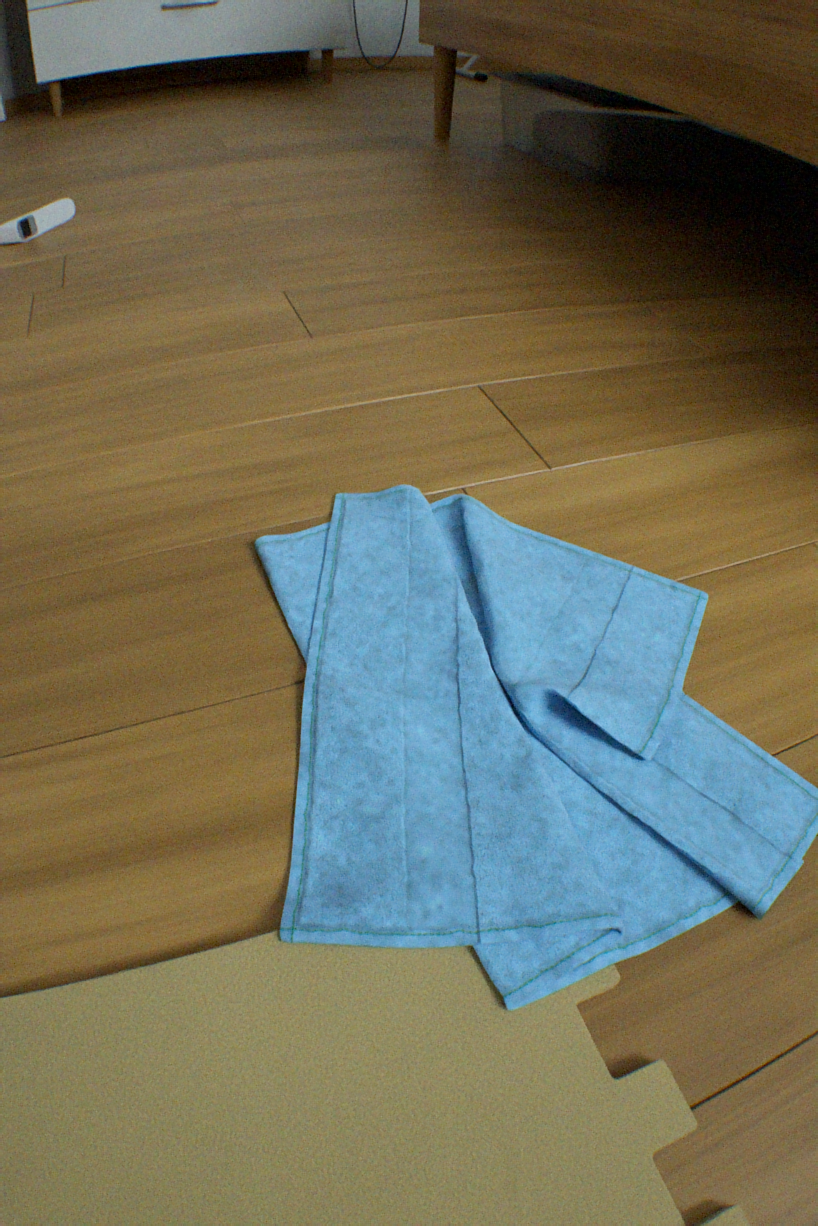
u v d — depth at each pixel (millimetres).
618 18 797
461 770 376
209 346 716
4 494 542
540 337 745
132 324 757
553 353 719
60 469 565
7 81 2057
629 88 833
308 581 474
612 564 496
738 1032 284
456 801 360
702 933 319
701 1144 250
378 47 2436
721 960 309
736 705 415
